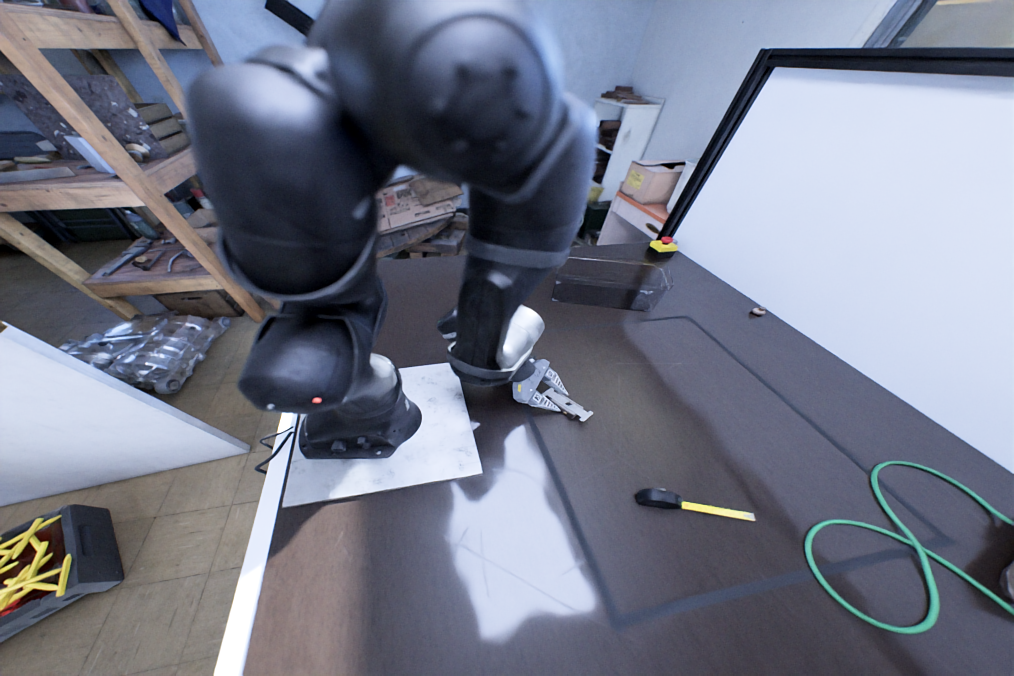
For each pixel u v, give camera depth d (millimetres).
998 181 558
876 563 492
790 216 873
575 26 2139
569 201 275
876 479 584
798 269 879
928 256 651
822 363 812
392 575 472
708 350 842
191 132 186
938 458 623
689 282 1093
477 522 527
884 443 645
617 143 2347
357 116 164
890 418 690
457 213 3091
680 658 411
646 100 2286
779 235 909
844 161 746
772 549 504
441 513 536
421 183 2530
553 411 692
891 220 691
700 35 1849
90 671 834
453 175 180
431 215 2218
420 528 519
